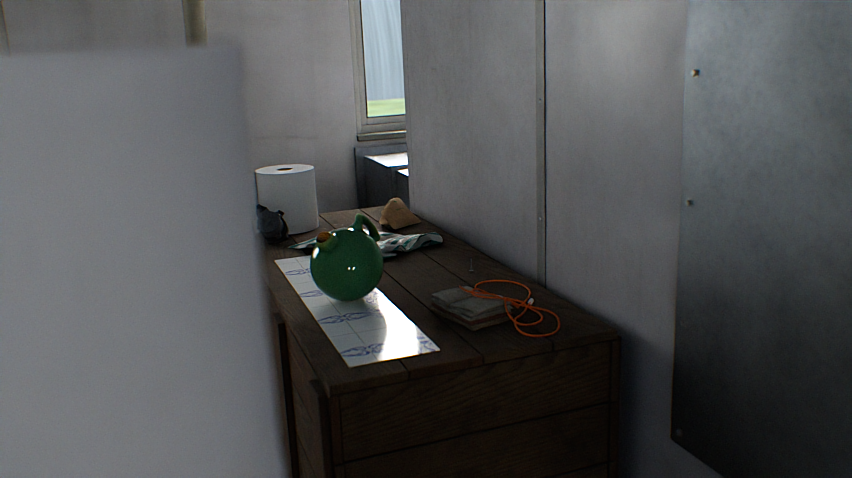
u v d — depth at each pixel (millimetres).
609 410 1669
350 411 1450
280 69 3701
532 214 2056
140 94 293
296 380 1769
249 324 384
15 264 259
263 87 3692
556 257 1964
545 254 2014
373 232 1917
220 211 349
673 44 1441
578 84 1764
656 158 1532
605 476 1707
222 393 354
